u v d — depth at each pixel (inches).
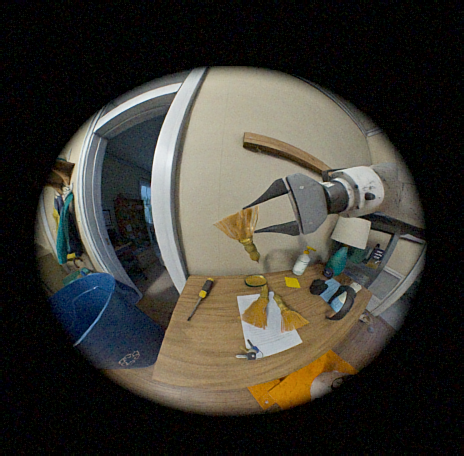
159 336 12.62
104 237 14.64
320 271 16.08
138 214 73.76
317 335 3.79
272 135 7.43
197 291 12.30
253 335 5.88
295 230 5.14
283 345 4.09
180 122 4.44
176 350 3.40
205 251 15.51
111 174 27.73
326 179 3.01
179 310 8.40
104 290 9.28
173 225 12.22
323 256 20.15
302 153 7.90
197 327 6.60
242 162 10.02
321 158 8.70
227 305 10.21
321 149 7.52
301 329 5.33
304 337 4.22
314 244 17.55
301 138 7.00
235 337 5.76
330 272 12.58
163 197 10.23
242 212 5.96
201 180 10.79
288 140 7.68
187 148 8.04
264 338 5.36
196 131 6.57
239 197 12.38
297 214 4.73
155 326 14.44
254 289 13.27
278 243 16.22
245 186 11.73
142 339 6.88
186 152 8.37
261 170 10.69
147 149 33.75
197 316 8.07
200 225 13.60
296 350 3.10
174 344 3.98
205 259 16.18
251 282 14.87
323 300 8.36
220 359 3.27
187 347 4.03
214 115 4.95
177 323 6.54
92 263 13.53
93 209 9.07
